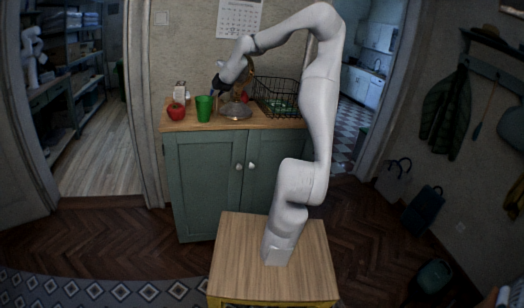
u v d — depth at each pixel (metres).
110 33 3.357
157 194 1.515
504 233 0.866
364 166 2.184
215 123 0.932
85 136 2.285
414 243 1.529
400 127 1.971
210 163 1.031
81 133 2.331
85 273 0.974
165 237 1.380
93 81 2.664
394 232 1.641
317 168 0.429
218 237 0.634
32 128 1.037
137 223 1.425
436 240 1.526
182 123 0.896
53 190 1.308
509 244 0.795
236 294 0.485
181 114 0.886
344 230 1.641
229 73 0.802
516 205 0.751
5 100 0.711
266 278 0.536
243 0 0.996
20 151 0.915
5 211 0.886
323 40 0.516
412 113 1.827
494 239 0.950
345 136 3.227
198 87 1.217
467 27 1.044
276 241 0.512
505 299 0.260
